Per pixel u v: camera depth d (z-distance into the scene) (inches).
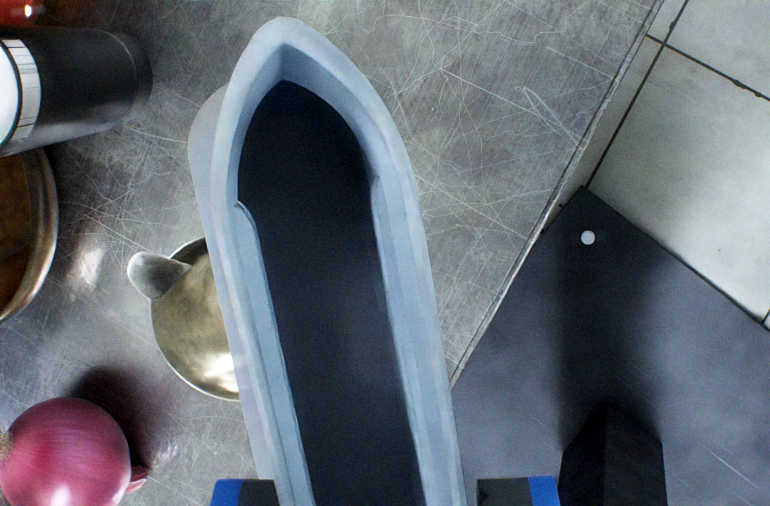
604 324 55.62
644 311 55.06
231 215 6.50
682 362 55.21
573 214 54.76
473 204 20.92
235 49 21.21
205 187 9.01
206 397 22.93
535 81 20.19
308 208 11.48
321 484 12.11
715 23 51.87
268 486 7.61
